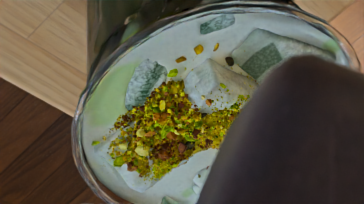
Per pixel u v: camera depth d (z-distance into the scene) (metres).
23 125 1.548
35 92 0.399
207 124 0.257
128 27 0.257
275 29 0.252
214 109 0.254
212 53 0.254
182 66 0.255
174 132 0.260
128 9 0.266
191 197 0.295
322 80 0.050
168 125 0.255
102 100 0.257
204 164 0.285
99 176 0.279
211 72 0.250
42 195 1.681
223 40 0.251
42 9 0.369
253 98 0.055
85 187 1.691
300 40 0.257
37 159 1.612
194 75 0.254
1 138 1.559
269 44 0.254
